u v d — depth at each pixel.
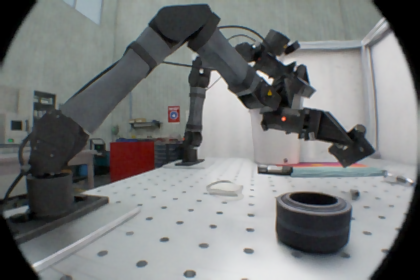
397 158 0.768
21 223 0.199
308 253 0.189
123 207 0.312
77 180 4.232
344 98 1.034
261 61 0.593
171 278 0.160
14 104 2.922
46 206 0.225
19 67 2.955
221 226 0.265
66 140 0.236
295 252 0.195
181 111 5.142
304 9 4.369
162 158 4.599
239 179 0.567
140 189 0.467
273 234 0.237
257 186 0.482
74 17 4.136
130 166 3.203
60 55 3.870
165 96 5.255
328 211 0.189
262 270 0.168
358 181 0.480
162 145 4.626
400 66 0.699
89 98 0.255
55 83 3.793
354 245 0.190
